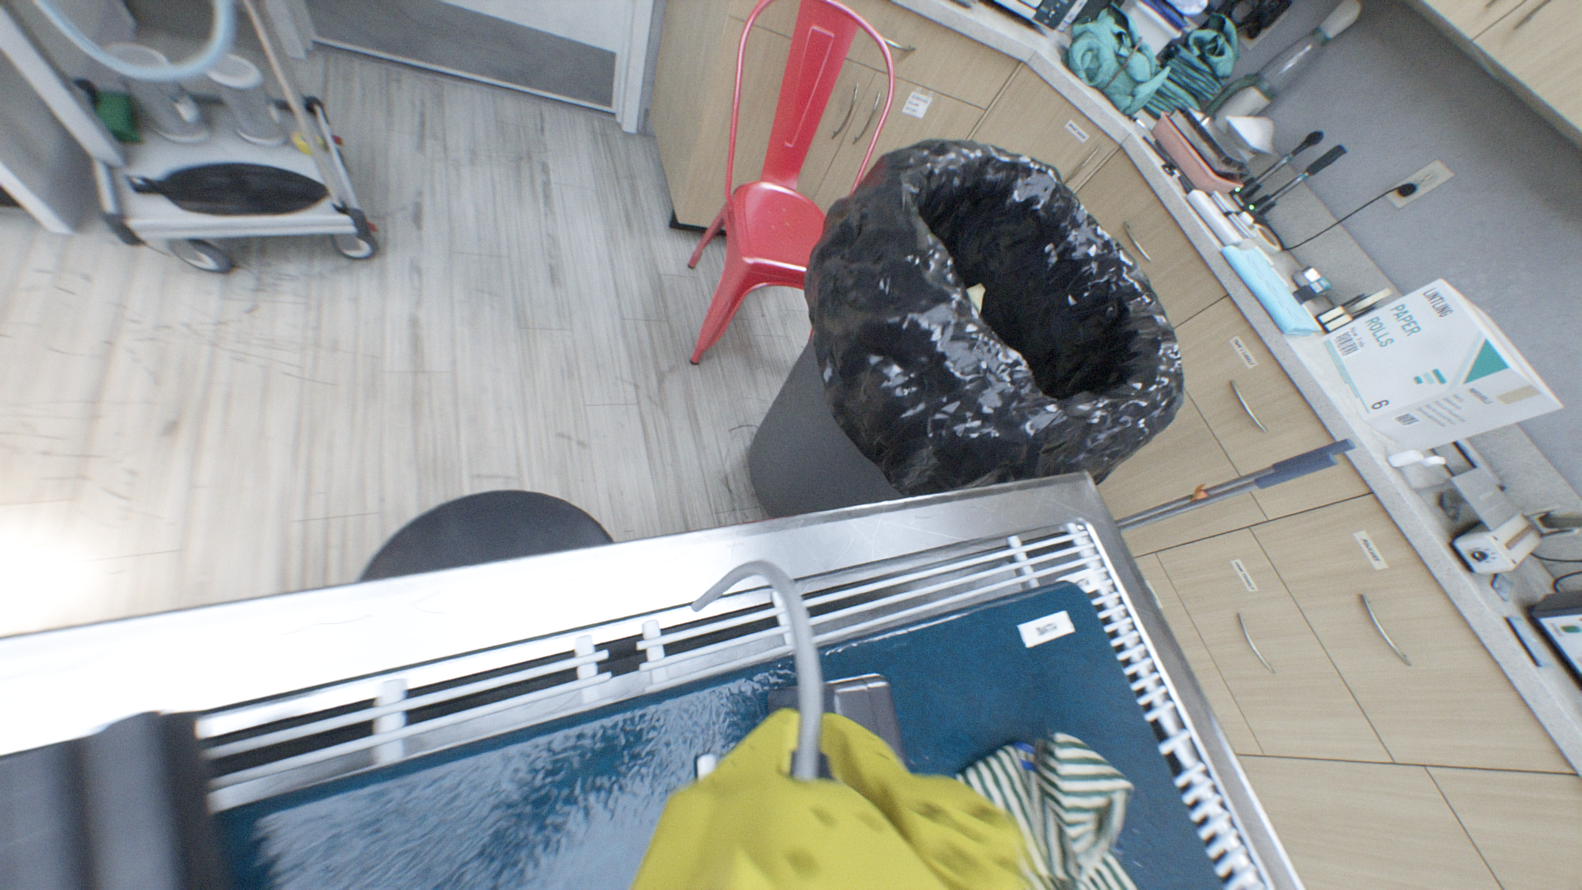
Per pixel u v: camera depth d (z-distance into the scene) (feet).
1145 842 1.371
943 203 2.883
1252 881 1.640
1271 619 4.417
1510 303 4.328
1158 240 4.920
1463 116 4.452
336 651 0.946
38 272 3.408
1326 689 4.143
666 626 1.249
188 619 0.879
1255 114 5.502
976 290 3.436
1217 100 5.477
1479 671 3.449
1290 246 5.471
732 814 0.290
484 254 4.855
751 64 4.378
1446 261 4.605
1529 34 3.564
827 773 0.858
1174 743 1.699
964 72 4.971
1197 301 4.684
